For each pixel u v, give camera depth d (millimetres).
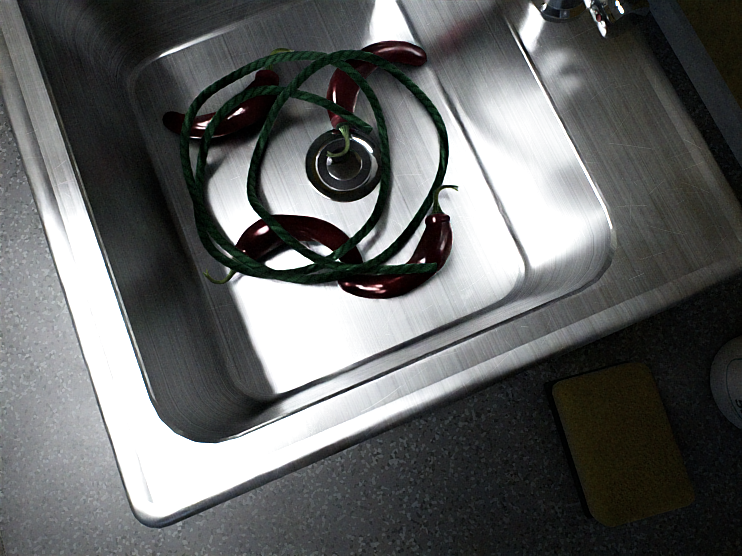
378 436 367
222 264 540
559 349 373
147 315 416
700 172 398
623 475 327
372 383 371
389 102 597
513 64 439
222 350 545
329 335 549
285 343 548
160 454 363
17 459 365
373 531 355
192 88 601
